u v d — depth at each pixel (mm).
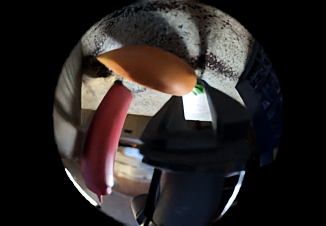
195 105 144
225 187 804
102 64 66
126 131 1179
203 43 50
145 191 1167
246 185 445
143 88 114
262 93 68
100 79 89
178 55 68
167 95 126
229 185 772
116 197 743
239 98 108
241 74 66
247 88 61
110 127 76
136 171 1421
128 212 393
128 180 1254
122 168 1391
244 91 68
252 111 56
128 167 1438
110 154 68
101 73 79
